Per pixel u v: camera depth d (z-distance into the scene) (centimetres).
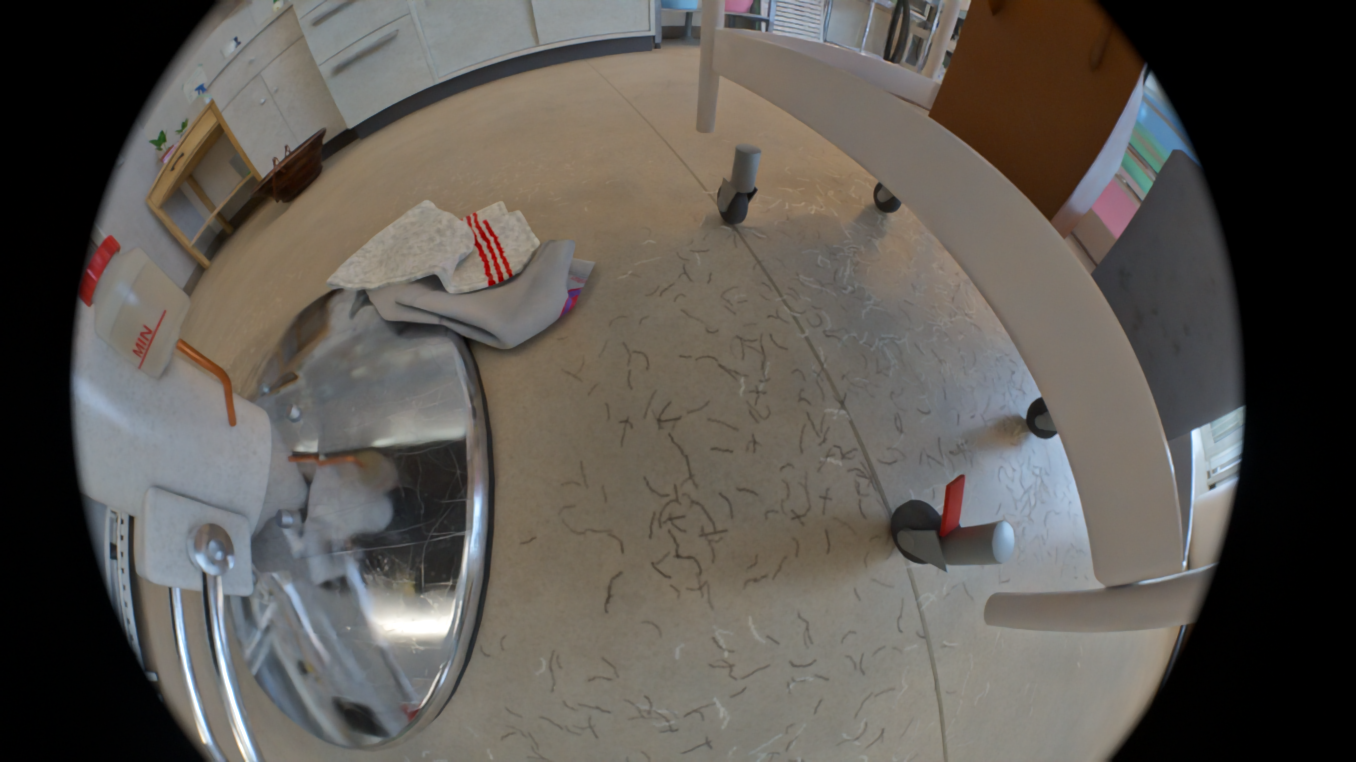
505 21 62.9
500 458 23.4
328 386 21.0
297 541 14.4
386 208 42.3
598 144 44.9
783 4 85.8
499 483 22.5
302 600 12.9
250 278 42.3
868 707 14.0
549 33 72.5
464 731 13.6
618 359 26.9
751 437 23.8
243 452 12.4
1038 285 6.0
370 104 65.3
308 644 11.6
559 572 19.9
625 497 22.2
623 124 48.8
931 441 23.0
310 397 20.0
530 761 12.9
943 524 14.4
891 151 9.9
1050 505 18.5
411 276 25.9
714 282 30.4
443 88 78.3
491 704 15.0
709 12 15.3
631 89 60.7
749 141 45.2
